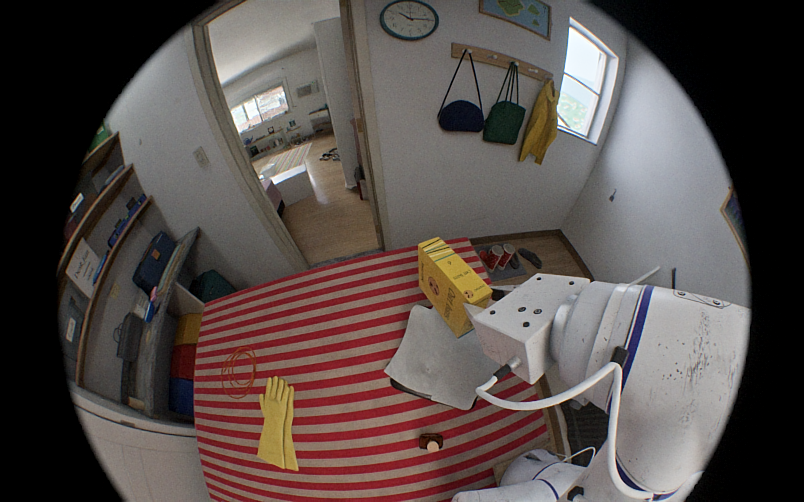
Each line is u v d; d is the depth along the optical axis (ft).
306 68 7.856
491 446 1.390
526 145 2.789
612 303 0.274
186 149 1.414
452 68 1.721
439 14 0.784
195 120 1.117
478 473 1.267
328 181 8.200
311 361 1.865
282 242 4.101
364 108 2.198
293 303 2.207
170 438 0.896
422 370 1.564
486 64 1.592
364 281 2.311
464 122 2.415
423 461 1.375
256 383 1.725
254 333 2.023
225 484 1.003
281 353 1.905
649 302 0.188
